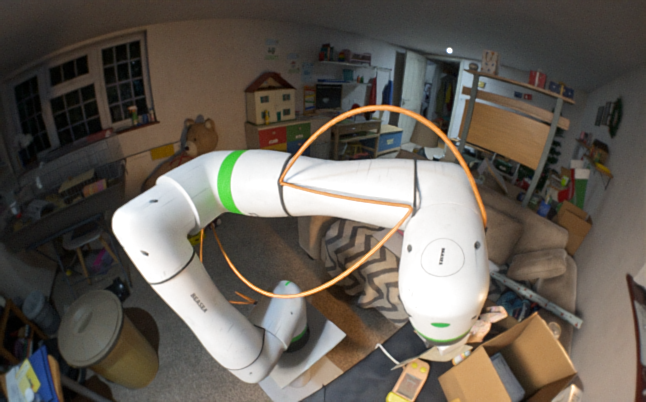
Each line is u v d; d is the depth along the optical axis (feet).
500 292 3.207
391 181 0.929
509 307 2.674
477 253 0.621
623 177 1.977
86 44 3.552
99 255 4.874
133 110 5.885
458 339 0.819
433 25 6.013
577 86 5.851
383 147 12.941
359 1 4.845
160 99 6.215
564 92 2.536
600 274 1.954
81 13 1.923
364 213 1.014
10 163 2.793
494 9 3.116
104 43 4.170
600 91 3.878
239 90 7.941
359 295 4.649
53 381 0.876
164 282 0.961
